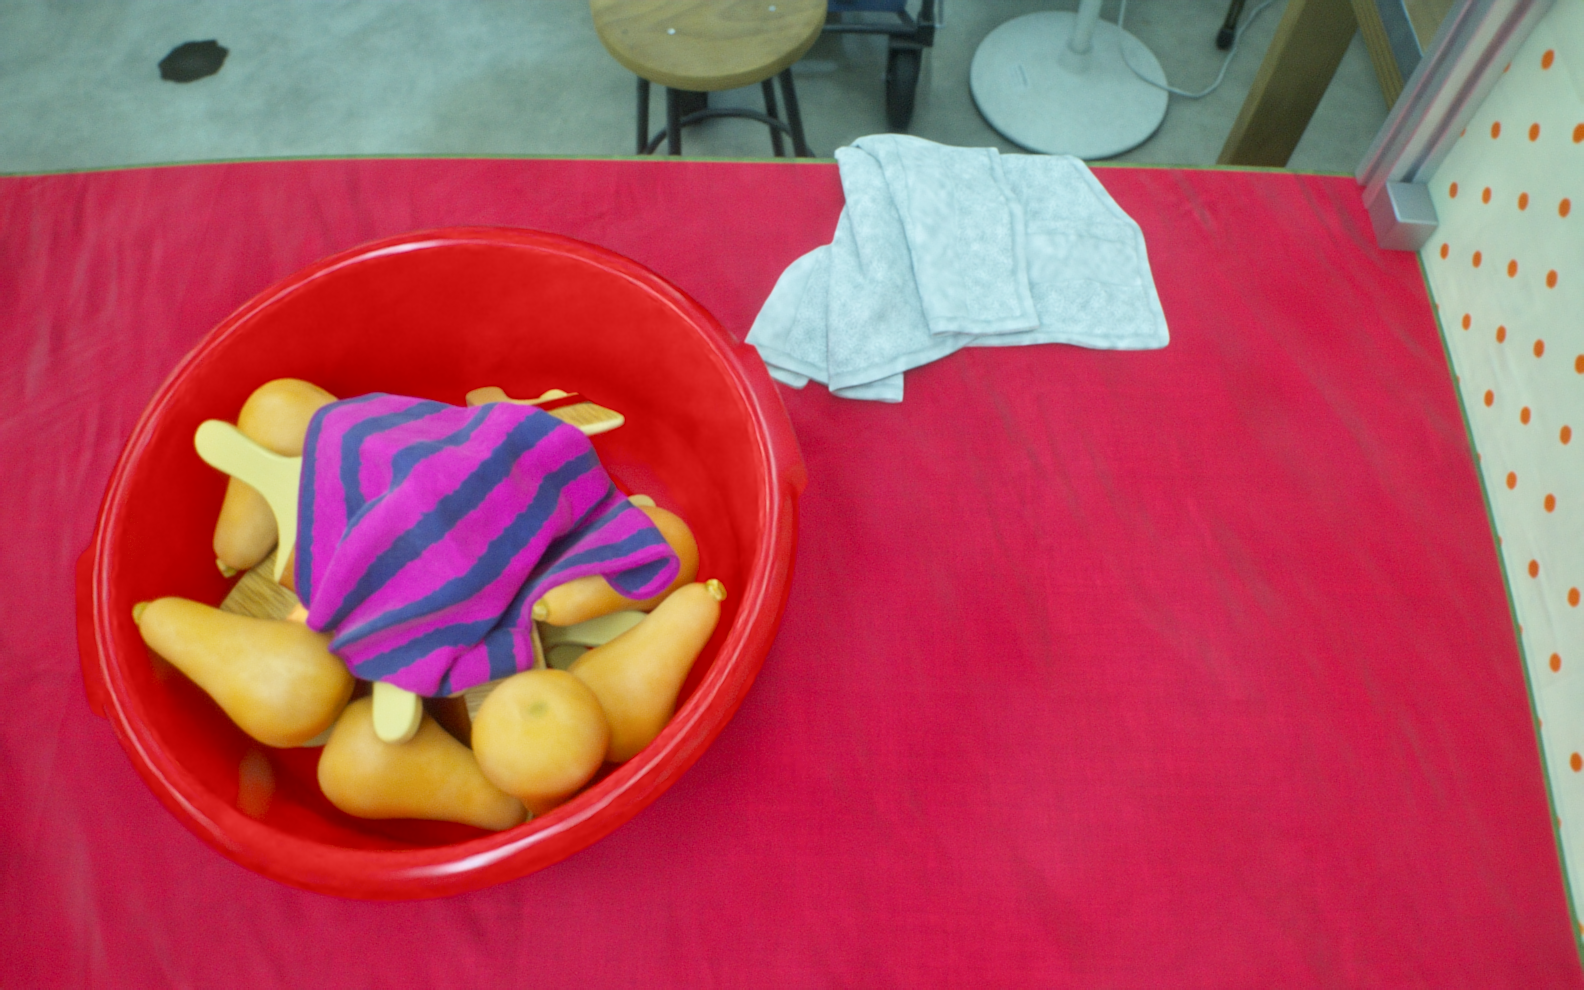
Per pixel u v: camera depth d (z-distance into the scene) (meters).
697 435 0.681
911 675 0.661
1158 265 0.792
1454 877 0.606
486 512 0.555
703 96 2.030
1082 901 0.605
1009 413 0.739
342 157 0.839
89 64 2.156
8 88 2.131
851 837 0.620
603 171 0.831
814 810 0.627
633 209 0.816
